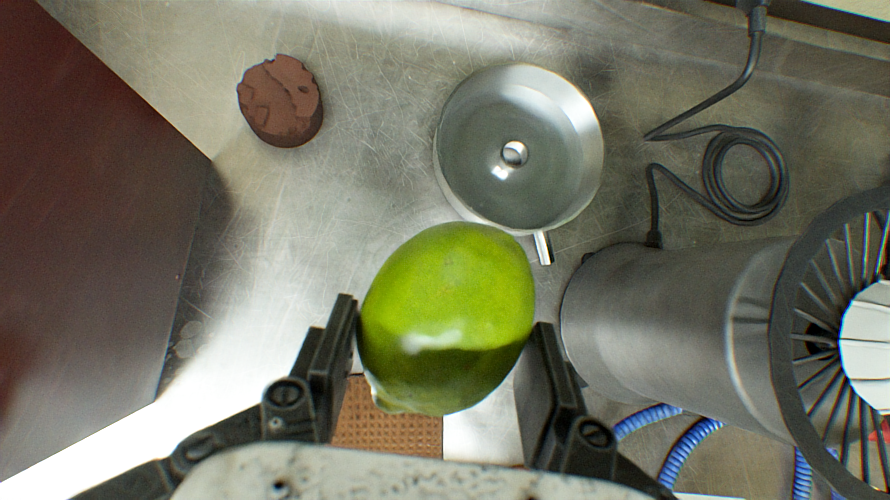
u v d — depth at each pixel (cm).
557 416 13.0
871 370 22.4
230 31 43.4
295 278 42.3
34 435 24.4
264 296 41.7
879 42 48.7
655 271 36.1
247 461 8.7
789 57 49.9
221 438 11.2
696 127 50.9
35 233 21.7
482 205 45.1
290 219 42.7
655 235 44.8
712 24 46.0
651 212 45.8
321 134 44.0
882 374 22.2
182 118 42.0
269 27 44.1
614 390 43.0
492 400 44.3
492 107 46.4
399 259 14.8
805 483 47.7
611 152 48.9
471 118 45.9
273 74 39.2
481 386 14.2
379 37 45.8
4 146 19.0
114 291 29.7
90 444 38.4
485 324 13.7
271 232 42.4
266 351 41.3
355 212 43.8
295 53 44.3
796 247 22.6
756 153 51.9
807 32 47.2
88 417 29.4
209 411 40.1
